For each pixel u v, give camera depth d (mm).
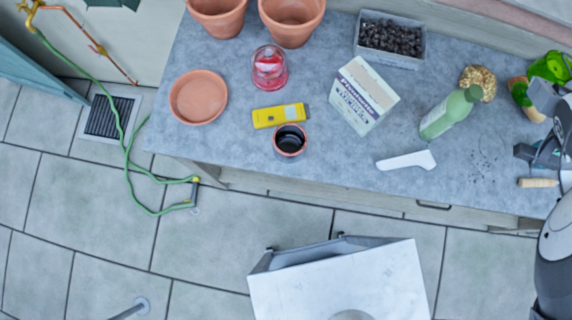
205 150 798
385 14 807
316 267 701
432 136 753
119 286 1540
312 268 701
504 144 796
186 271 1559
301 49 852
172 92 804
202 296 1534
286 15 848
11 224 1602
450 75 837
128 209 1624
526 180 748
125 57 1433
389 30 813
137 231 1600
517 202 763
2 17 1128
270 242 1587
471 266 1546
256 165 789
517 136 800
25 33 1271
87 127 1712
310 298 687
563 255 151
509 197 766
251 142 801
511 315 1481
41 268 1554
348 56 848
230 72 840
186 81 824
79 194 1640
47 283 1537
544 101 535
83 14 1091
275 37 804
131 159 1678
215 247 1583
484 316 1487
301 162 790
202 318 1511
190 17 878
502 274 1531
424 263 1556
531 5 628
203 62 847
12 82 1793
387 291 687
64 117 1733
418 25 817
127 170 1644
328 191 1376
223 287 1543
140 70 1562
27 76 1449
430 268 1550
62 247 1584
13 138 1712
